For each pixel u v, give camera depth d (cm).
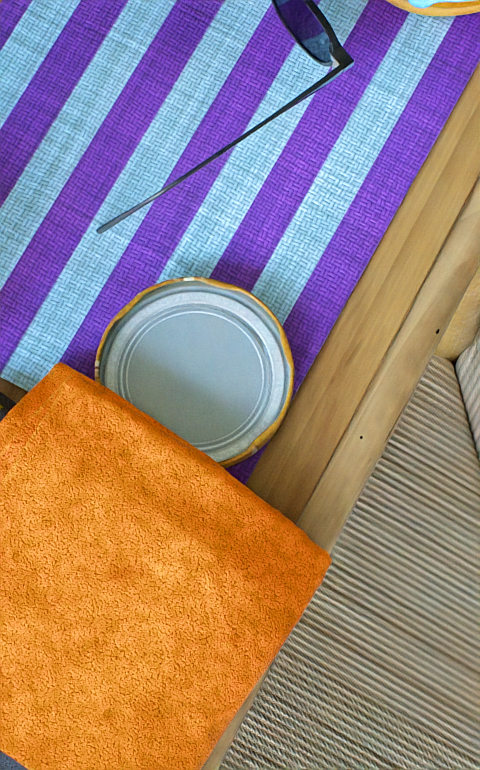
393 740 107.1
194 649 73.3
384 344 79.5
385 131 82.1
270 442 78.3
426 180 81.6
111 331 79.4
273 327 79.5
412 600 109.0
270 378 78.9
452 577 109.4
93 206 81.0
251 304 79.8
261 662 74.4
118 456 75.7
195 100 82.5
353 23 83.6
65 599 73.8
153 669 73.0
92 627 73.5
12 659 73.1
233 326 79.5
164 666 73.1
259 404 78.5
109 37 83.3
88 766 71.9
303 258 80.5
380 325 79.8
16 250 80.5
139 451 75.9
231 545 74.7
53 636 73.4
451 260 80.9
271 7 83.8
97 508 74.8
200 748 73.4
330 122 82.2
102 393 76.8
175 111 82.3
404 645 108.5
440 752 107.2
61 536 74.5
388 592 108.9
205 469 75.7
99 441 75.9
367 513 109.9
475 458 111.2
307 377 79.1
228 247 80.6
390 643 108.4
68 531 74.5
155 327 79.5
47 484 75.1
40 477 75.1
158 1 83.8
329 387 79.0
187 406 78.5
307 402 78.8
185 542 74.5
